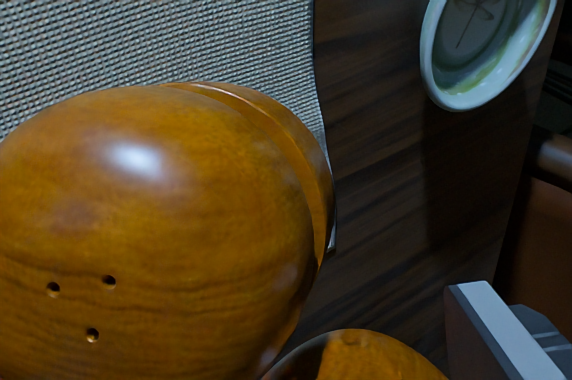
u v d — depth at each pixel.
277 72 0.279
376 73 0.320
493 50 0.352
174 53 0.243
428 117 0.366
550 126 2.182
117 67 0.232
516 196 0.592
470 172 0.427
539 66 0.412
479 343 0.099
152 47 0.236
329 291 0.395
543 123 2.141
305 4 0.269
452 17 0.320
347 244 0.381
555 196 0.556
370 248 0.399
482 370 0.100
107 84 0.233
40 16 0.206
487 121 0.407
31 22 0.206
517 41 0.353
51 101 0.223
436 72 0.329
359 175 0.354
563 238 0.584
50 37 0.212
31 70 0.213
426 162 0.388
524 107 0.427
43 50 0.212
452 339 0.117
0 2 0.197
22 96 0.216
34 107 0.221
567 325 0.643
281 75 0.281
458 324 0.111
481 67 0.351
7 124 0.218
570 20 0.479
